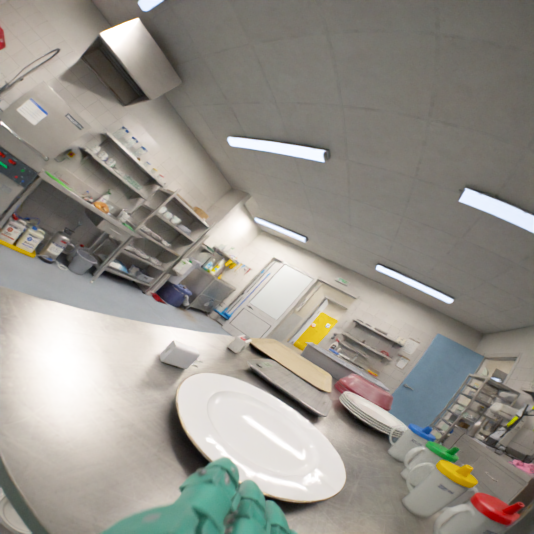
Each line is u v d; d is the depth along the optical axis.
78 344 0.218
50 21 0.738
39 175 1.366
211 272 4.805
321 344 3.897
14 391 0.100
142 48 1.202
